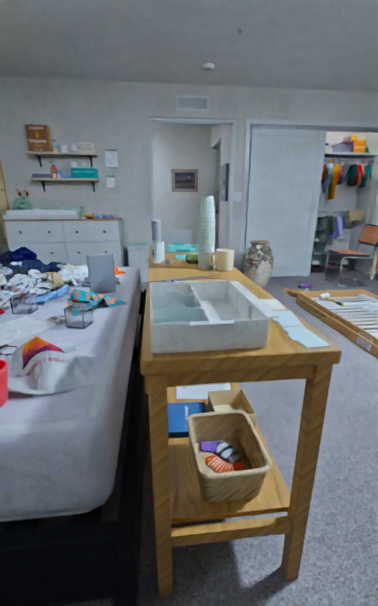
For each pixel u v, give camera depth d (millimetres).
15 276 1638
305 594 879
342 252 4167
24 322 1278
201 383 675
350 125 4174
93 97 3762
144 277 4212
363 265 5146
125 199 4167
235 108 3968
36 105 3724
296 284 4330
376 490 1200
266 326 664
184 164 5846
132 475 825
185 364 641
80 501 722
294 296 3734
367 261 4895
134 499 758
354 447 1413
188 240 6297
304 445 757
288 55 3099
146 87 3790
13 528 721
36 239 3720
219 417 1088
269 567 944
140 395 1173
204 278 1331
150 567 944
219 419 1090
